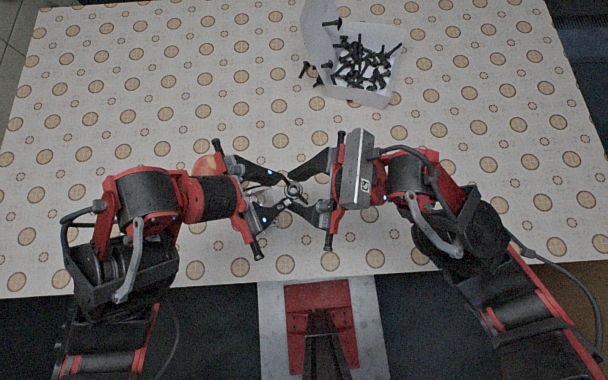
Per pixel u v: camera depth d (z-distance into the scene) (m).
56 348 0.285
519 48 0.651
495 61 0.642
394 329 1.222
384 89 0.628
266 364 0.781
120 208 0.248
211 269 0.525
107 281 0.255
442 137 0.591
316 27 0.515
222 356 1.208
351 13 0.693
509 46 0.653
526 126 0.594
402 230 0.537
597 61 1.582
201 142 0.602
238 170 0.357
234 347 1.217
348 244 0.532
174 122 0.617
